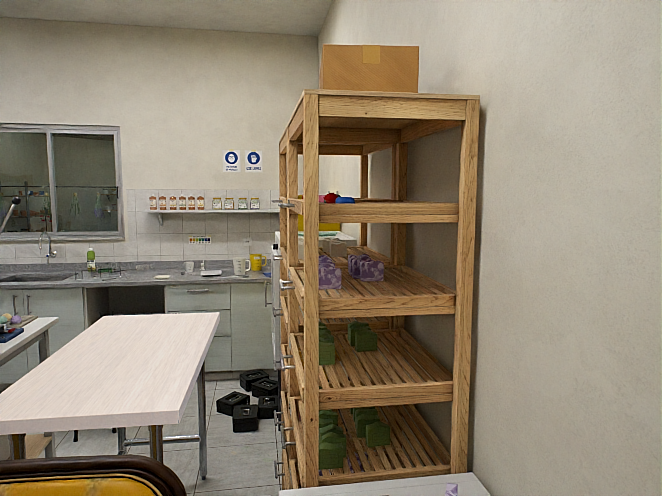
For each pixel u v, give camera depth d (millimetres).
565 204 934
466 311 1293
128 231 4347
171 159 4344
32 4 3737
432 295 1317
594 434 865
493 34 1204
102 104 4203
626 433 791
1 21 4013
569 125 919
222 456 2913
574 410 918
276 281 2574
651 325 737
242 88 4374
